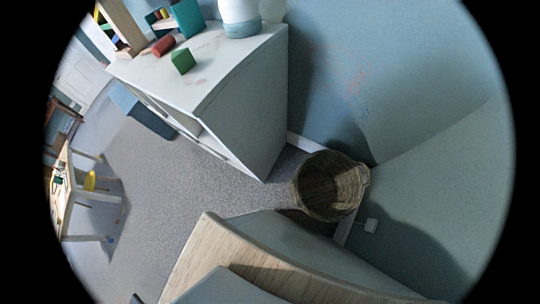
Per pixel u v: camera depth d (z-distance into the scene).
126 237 0.731
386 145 0.517
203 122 0.216
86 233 0.682
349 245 0.560
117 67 0.319
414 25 0.155
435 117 0.282
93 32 0.812
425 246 0.212
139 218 0.800
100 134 1.182
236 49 0.241
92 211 0.789
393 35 0.200
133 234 0.747
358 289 0.113
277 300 0.100
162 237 0.756
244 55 0.229
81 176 0.810
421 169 0.349
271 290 0.116
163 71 0.239
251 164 0.530
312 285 0.117
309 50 0.350
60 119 0.955
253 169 0.578
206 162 0.961
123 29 0.222
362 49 0.271
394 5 0.148
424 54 0.187
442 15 0.101
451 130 0.256
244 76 0.255
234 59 0.226
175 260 0.699
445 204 0.211
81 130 1.306
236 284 0.101
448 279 0.109
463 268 0.093
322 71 0.396
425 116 0.304
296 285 0.118
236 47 0.244
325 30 0.276
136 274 0.619
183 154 0.993
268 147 0.639
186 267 0.124
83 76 1.175
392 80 0.292
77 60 0.900
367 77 0.331
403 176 0.433
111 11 0.149
